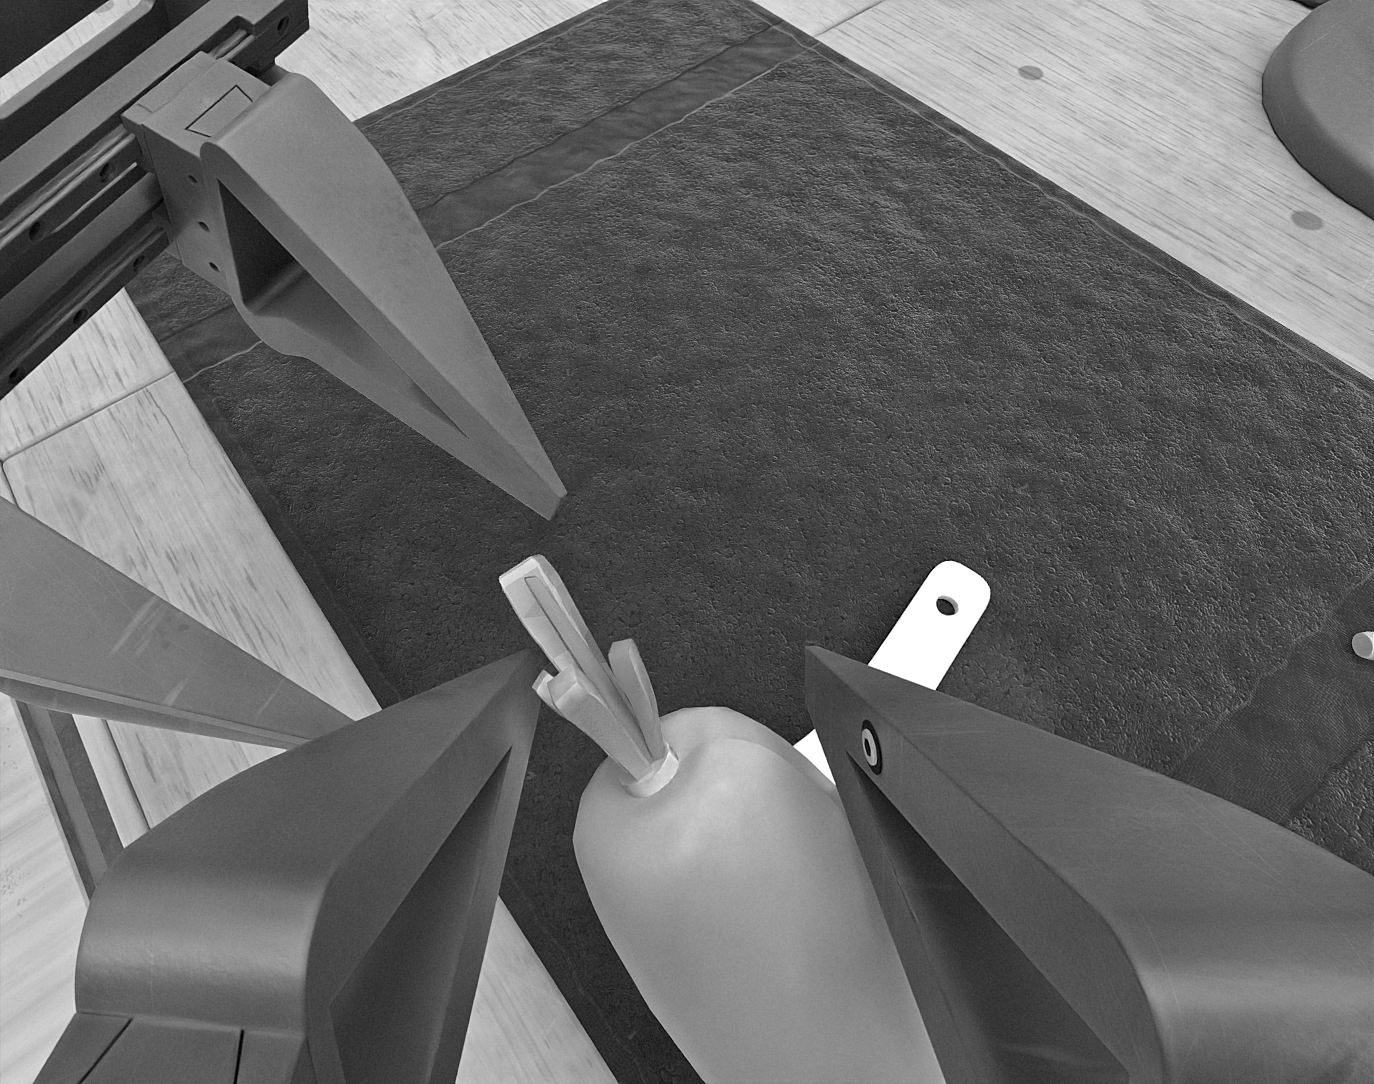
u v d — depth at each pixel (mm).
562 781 228
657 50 392
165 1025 68
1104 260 308
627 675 121
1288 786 215
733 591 253
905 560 254
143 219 167
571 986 204
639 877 115
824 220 328
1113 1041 59
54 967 361
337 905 71
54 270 158
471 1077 200
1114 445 269
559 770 230
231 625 264
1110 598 243
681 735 130
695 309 310
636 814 120
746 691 237
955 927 94
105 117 144
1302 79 333
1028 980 89
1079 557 250
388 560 266
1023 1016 86
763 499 268
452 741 99
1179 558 248
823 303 307
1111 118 353
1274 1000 53
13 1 139
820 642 243
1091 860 65
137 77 149
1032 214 322
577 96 379
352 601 260
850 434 278
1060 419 275
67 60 157
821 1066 110
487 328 312
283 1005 66
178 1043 66
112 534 284
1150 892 61
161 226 168
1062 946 64
